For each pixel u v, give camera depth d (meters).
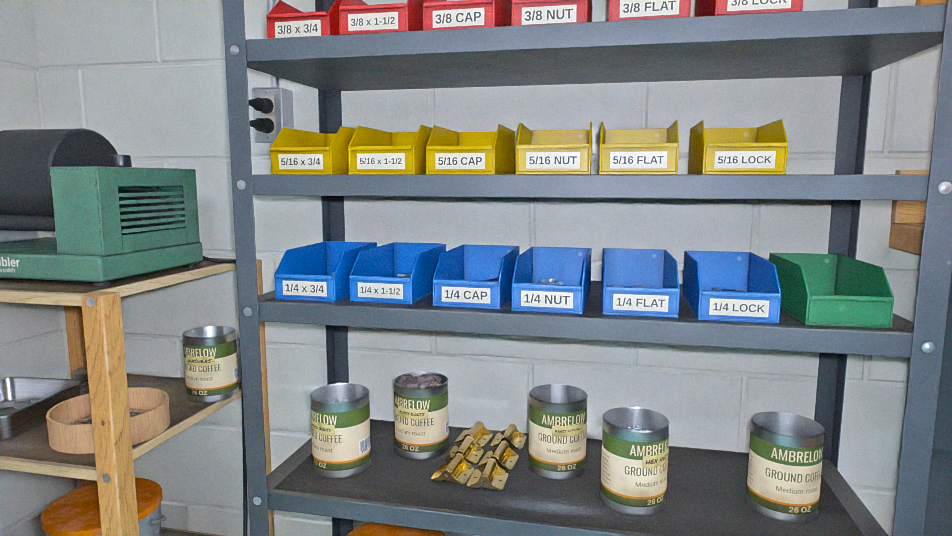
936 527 1.067
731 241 1.142
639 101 1.143
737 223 1.136
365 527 1.239
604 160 0.863
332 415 1.060
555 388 1.154
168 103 1.351
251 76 1.301
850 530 0.918
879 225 1.086
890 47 0.828
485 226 1.237
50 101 1.414
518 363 1.262
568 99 1.170
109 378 0.945
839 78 1.069
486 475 1.037
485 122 1.209
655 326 0.858
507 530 0.947
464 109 1.214
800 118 1.090
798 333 0.819
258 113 1.255
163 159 1.377
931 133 1.050
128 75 1.363
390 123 1.250
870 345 0.803
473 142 1.101
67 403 1.140
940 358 0.785
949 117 0.747
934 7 0.738
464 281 0.933
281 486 1.046
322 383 1.363
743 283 1.023
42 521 1.184
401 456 1.161
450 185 0.893
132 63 1.360
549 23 0.866
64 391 1.188
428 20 0.892
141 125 1.372
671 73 1.036
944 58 0.740
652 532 0.912
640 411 1.034
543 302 0.910
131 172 1.048
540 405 1.069
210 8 1.300
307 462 1.135
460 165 0.921
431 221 1.260
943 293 0.774
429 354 1.304
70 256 1.002
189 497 1.481
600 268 1.200
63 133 1.073
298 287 0.996
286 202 1.323
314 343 1.354
